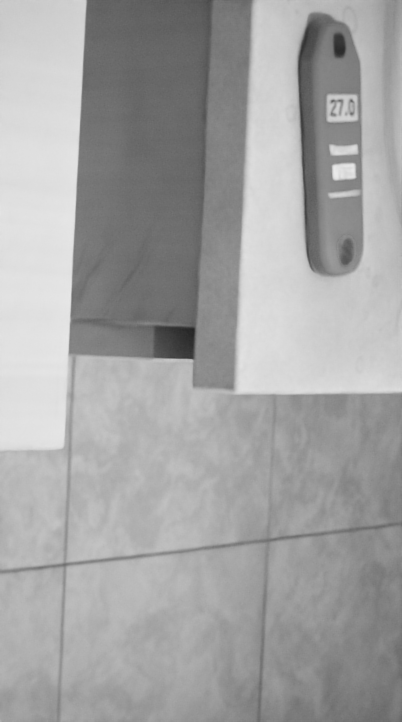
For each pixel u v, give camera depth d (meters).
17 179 0.444
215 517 2.208
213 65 0.921
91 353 0.973
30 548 1.934
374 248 1.010
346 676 2.478
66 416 1.973
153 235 0.950
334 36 0.956
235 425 2.233
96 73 0.975
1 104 0.438
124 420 2.055
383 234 1.017
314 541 2.394
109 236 0.968
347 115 0.957
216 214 0.918
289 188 0.938
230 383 0.911
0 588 1.898
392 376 1.033
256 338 0.920
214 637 2.218
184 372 2.143
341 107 0.952
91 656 2.026
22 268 0.447
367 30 0.994
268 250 0.925
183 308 0.937
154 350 0.950
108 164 0.969
